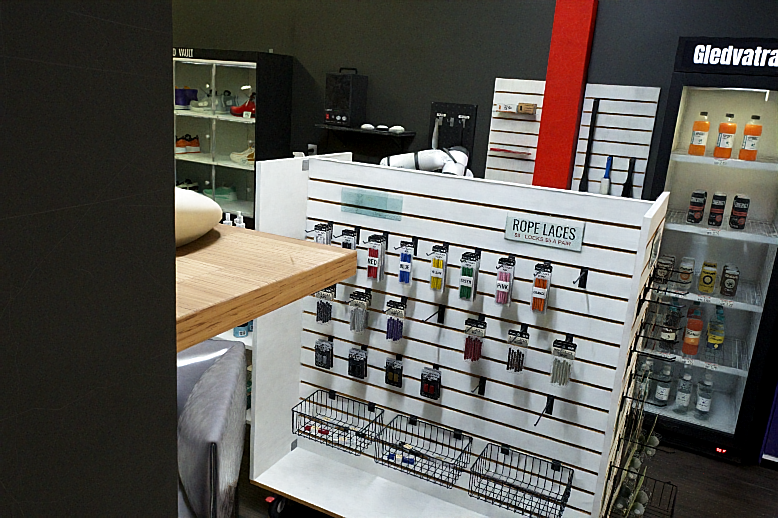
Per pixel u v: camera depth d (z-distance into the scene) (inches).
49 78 5.04
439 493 96.91
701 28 132.16
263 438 98.60
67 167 5.31
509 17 148.94
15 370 5.23
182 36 193.17
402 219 90.74
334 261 18.27
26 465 5.48
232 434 76.45
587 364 82.74
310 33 173.32
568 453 86.30
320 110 176.56
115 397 6.21
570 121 142.73
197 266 16.59
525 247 83.44
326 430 98.07
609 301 79.93
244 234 20.34
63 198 5.33
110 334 6.02
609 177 145.07
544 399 86.34
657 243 77.21
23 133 4.93
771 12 126.39
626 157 143.11
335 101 162.10
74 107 5.27
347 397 101.25
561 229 80.68
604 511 83.74
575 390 84.15
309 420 105.70
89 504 6.17
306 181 96.44
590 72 143.32
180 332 13.17
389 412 98.18
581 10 137.34
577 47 139.11
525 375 86.91
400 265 89.04
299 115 179.94
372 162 172.40
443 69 158.48
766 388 130.84
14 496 5.43
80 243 5.55
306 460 104.43
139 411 6.53
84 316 5.73
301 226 97.41
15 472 5.40
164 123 6.14
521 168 153.70
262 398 96.39
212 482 67.52
